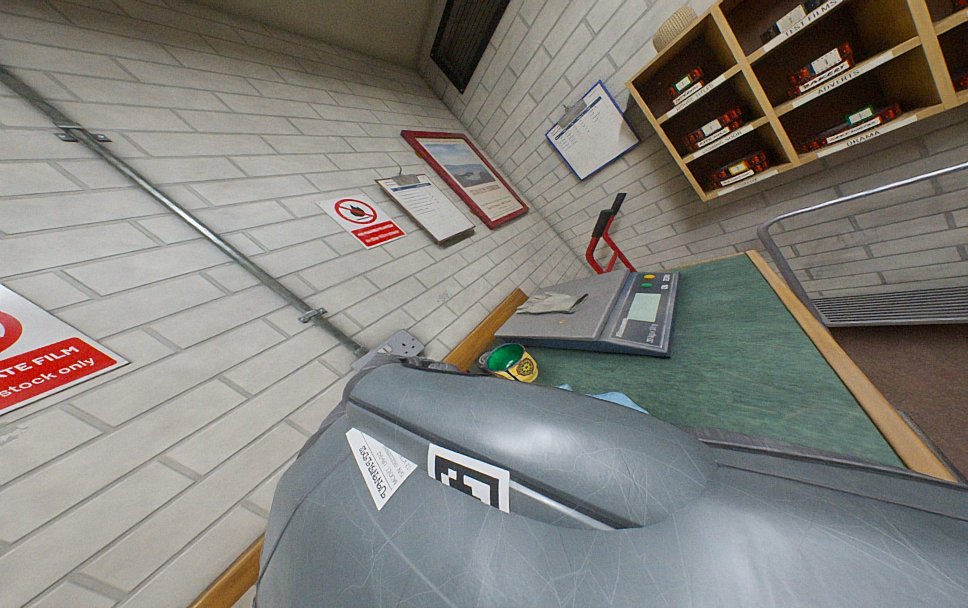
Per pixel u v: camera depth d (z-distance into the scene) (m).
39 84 0.332
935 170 0.464
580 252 1.171
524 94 0.825
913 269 0.625
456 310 0.609
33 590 0.209
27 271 0.269
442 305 0.589
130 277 0.311
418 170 0.738
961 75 0.398
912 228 0.580
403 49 0.872
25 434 0.233
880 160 0.538
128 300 0.303
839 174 0.582
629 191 0.861
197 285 0.346
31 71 0.332
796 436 0.156
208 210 0.388
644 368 0.274
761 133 0.581
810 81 0.465
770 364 0.204
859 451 0.137
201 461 0.287
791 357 0.200
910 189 0.543
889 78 0.451
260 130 0.492
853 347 0.712
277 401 0.347
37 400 0.243
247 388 0.334
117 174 0.342
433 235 0.627
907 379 0.592
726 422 0.184
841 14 0.448
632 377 0.271
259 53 0.564
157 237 0.341
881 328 0.717
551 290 0.595
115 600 0.227
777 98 0.551
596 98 0.712
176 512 0.264
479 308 0.660
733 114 0.542
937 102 0.403
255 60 0.550
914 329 0.673
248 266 0.372
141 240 0.330
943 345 0.612
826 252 0.693
